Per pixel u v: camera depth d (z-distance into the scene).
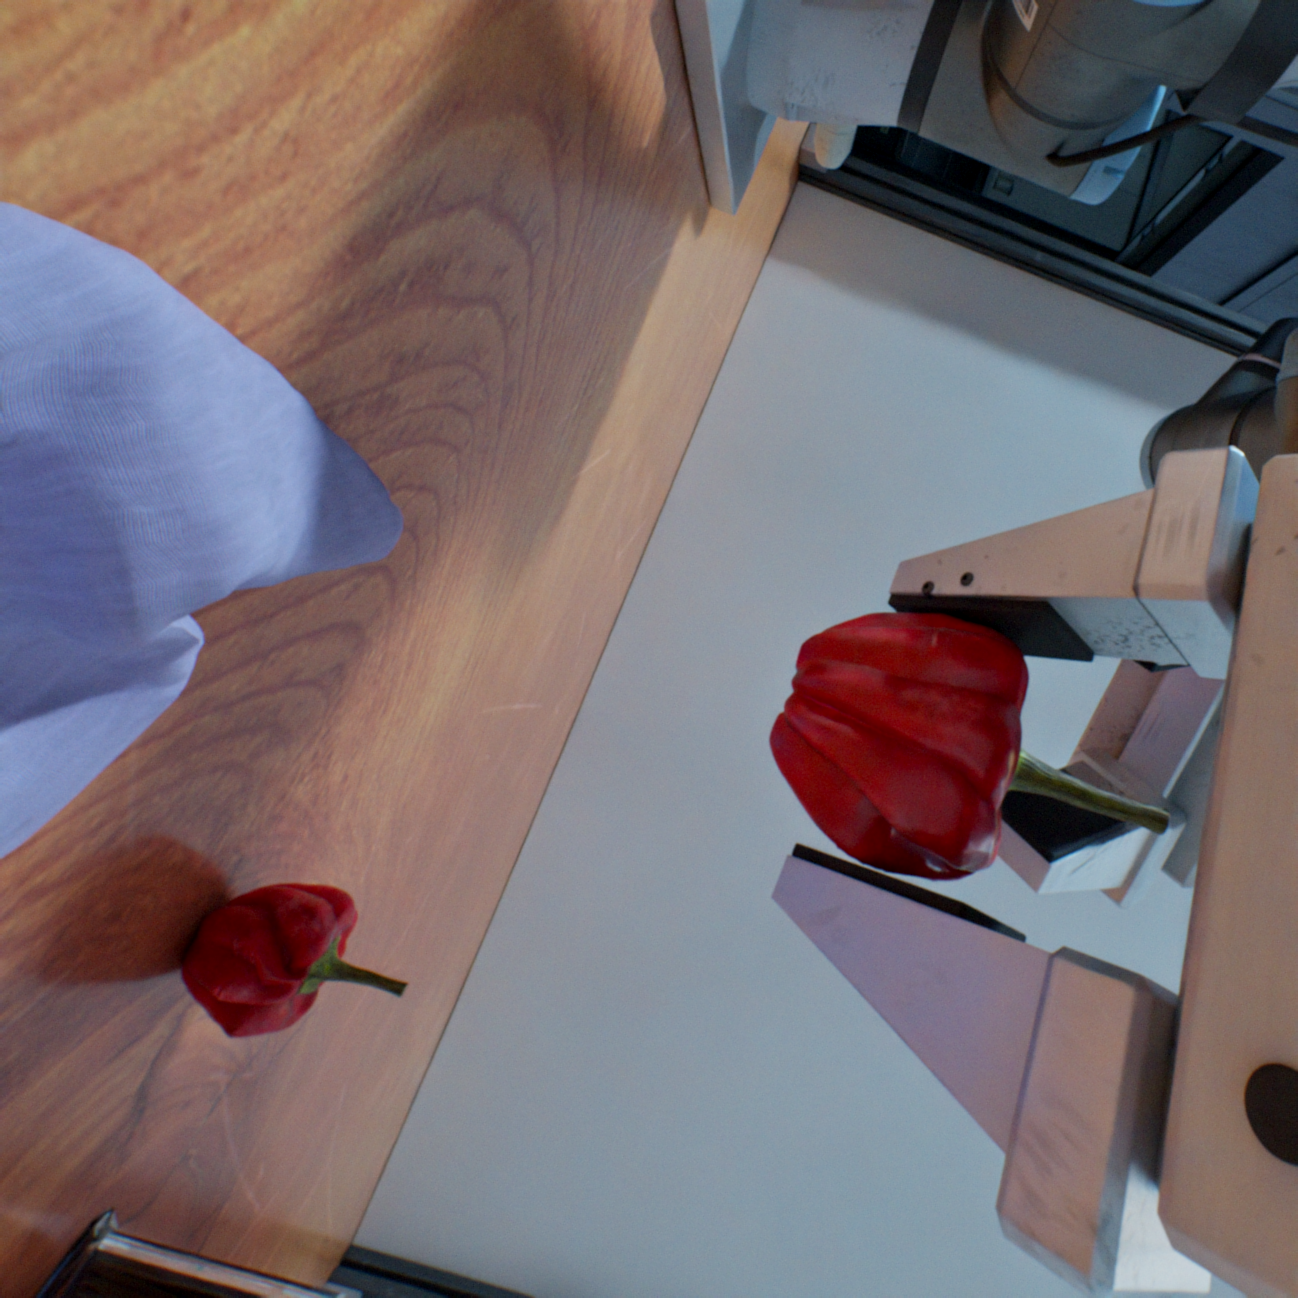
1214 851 0.078
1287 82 0.334
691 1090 0.650
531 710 0.533
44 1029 0.202
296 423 0.184
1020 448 0.773
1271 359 0.401
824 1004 0.672
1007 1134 0.082
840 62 0.404
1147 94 0.377
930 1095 0.671
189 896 0.237
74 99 0.129
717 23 0.347
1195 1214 0.064
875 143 4.893
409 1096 0.608
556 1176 0.630
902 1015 0.096
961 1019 0.091
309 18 0.164
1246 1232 0.062
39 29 0.121
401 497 0.267
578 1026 0.648
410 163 0.210
